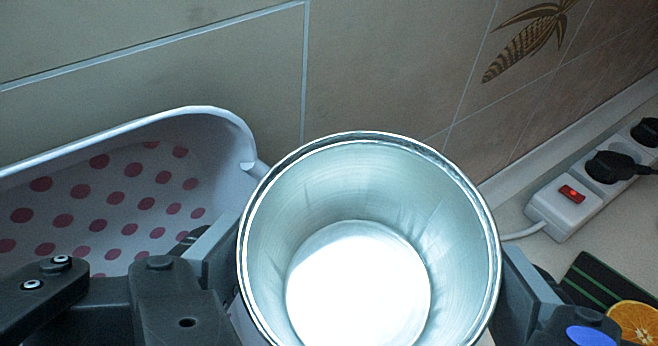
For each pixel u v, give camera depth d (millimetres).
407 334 165
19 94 152
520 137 525
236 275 118
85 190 186
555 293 104
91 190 188
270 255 150
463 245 142
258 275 135
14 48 142
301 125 256
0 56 141
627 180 549
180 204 223
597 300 476
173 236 233
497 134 469
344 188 163
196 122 194
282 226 154
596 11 423
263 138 243
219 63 194
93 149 175
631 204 576
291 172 139
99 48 158
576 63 482
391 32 253
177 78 186
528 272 113
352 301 170
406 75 291
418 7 254
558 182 538
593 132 654
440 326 147
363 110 286
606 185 540
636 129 598
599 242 532
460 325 126
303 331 165
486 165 512
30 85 152
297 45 215
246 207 127
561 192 524
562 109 559
